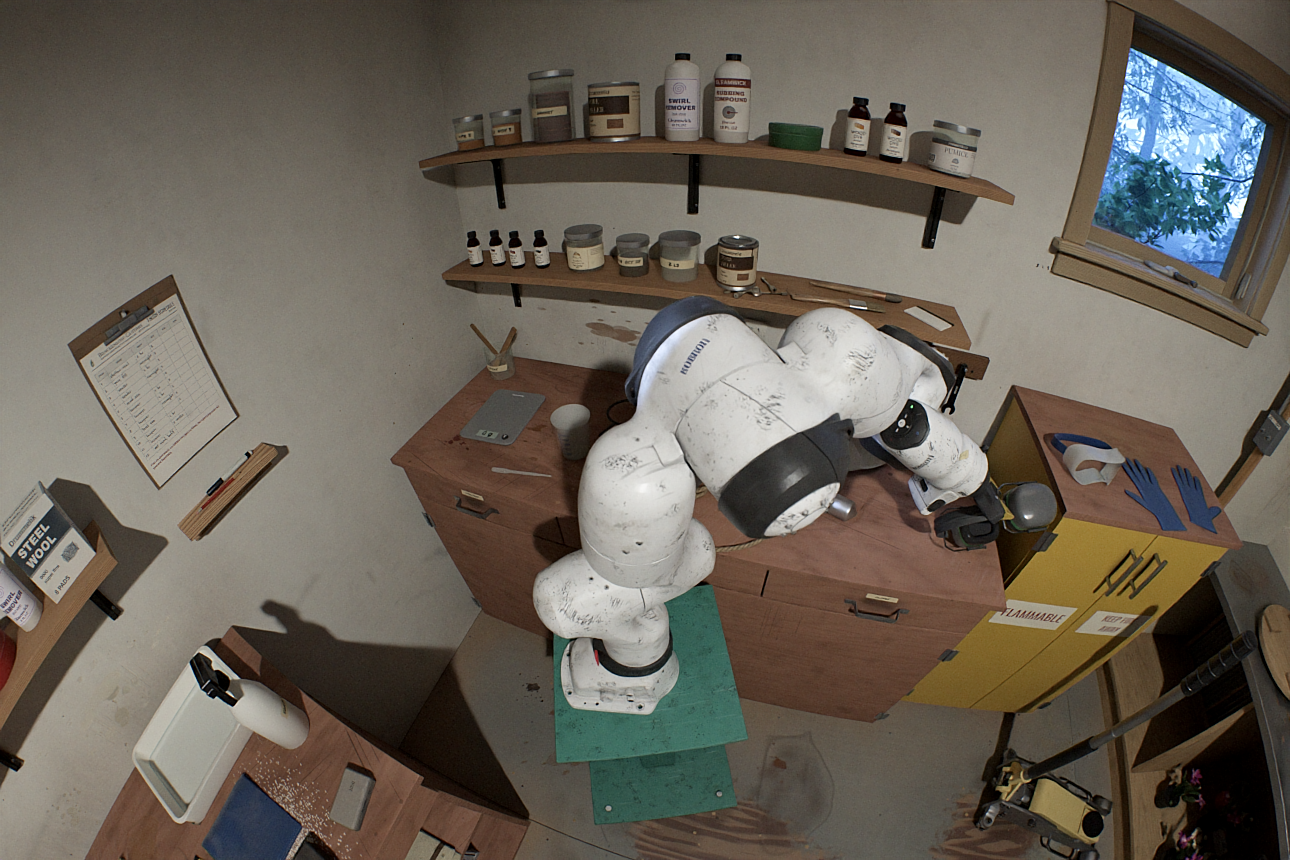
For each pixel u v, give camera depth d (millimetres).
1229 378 749
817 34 719
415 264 1108
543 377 1394
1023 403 971
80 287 328
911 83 723
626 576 449
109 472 427
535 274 1078
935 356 542
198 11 327
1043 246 820
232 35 415
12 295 209
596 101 799
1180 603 1169
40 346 276
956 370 1054
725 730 727
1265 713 472
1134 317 810
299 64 580
